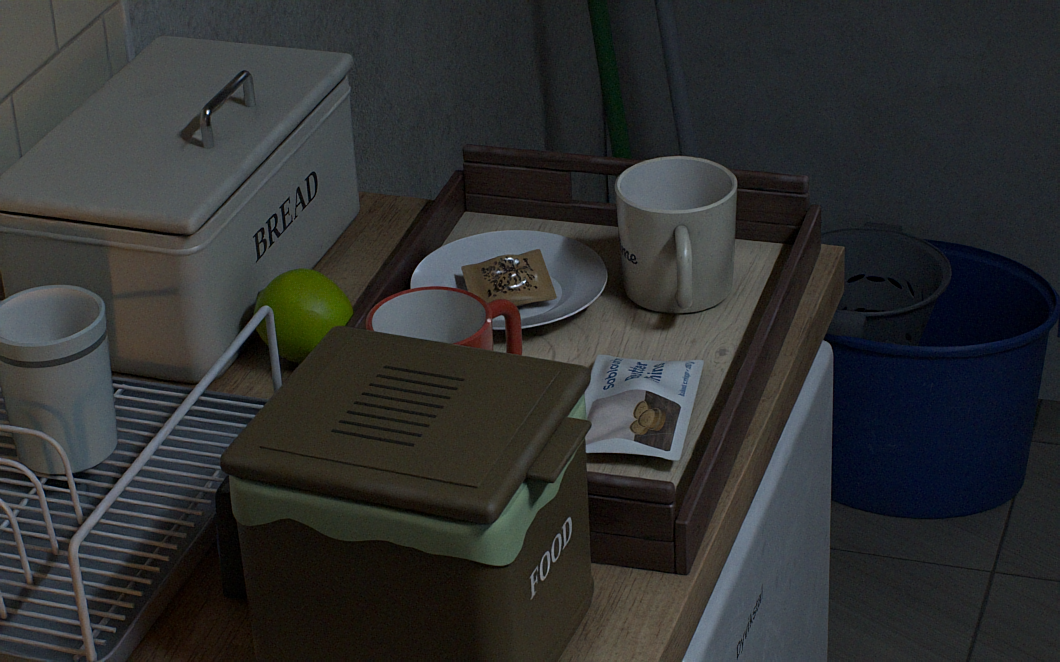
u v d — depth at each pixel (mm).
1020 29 3057
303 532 1330
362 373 1390
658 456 1565
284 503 1324
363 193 1949
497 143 2908
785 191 1803
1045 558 2999
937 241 3161
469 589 1305
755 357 1626
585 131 3251
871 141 3205
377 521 1304
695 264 1718
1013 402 3009
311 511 1319
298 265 1812
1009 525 3064
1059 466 3171
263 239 1746
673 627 1444
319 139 1819
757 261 1804
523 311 1748
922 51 3117
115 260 1673
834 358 3004
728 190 1745
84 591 1389
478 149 1865
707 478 1508
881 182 3230
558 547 1382
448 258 1800
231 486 1340
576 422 1350
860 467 3072
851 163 3231
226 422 1622
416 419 1345
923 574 2985
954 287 3173
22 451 1576
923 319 3029
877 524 3082
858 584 2975
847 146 3221
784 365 1691
